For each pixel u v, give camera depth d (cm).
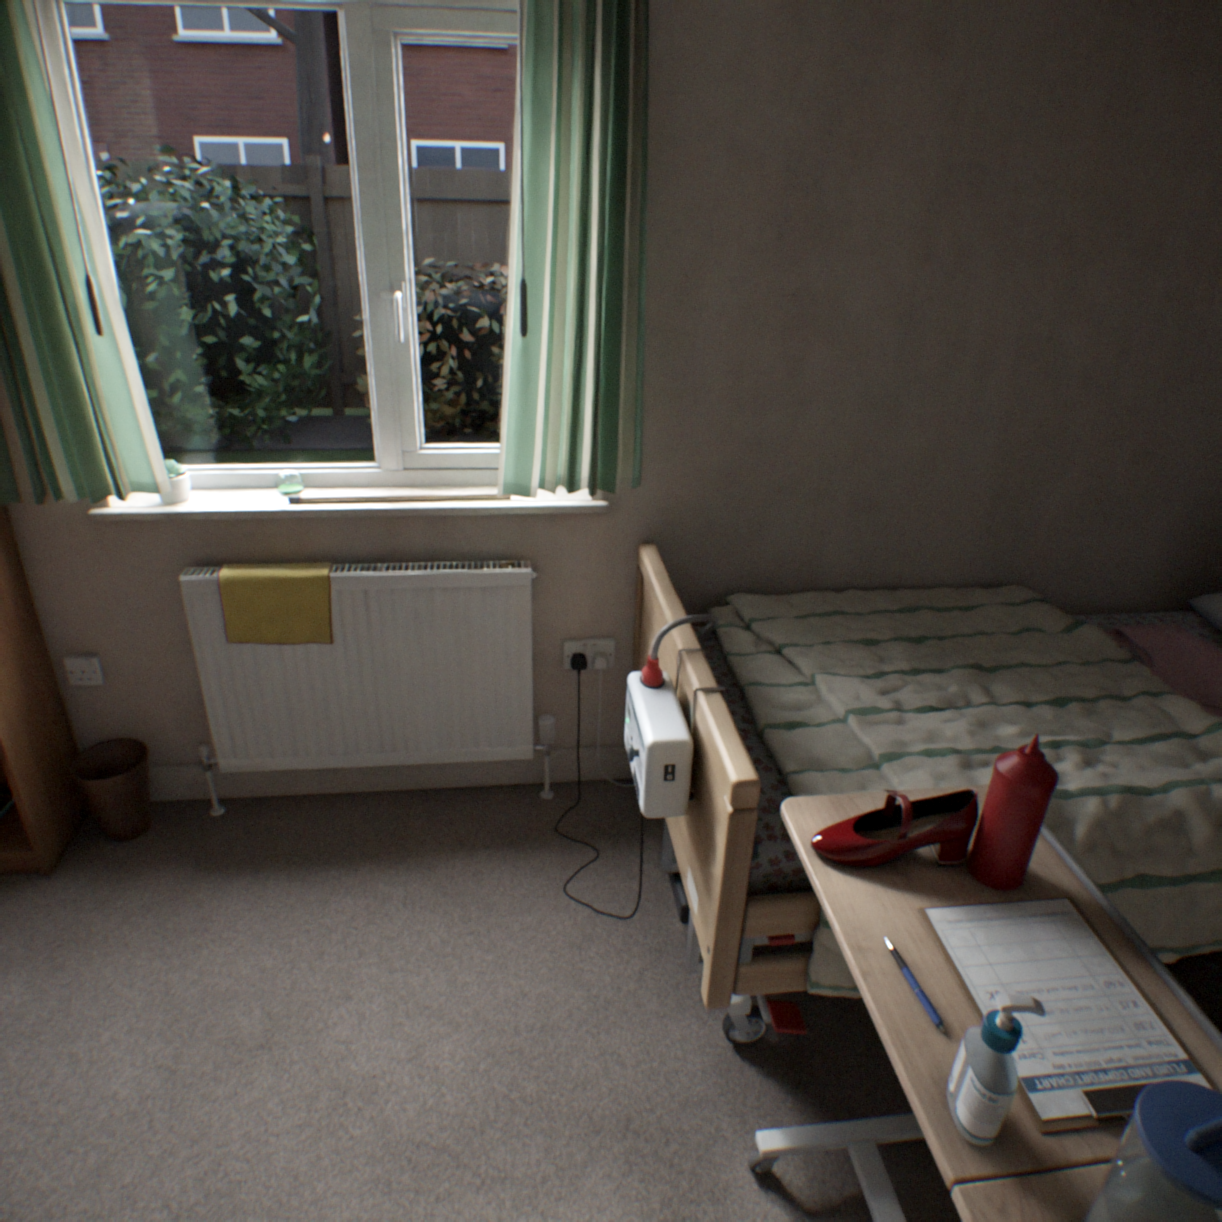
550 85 170.3
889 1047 96.2
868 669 198.5
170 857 226.2
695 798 168.8
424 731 237.7
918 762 165.8
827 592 234.6
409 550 223.3
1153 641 225.1
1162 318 220.3
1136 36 189.5
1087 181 202.6
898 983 103.8
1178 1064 93.7
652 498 225.3
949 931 110.9
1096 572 253.1
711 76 183.4
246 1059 174.6
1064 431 231.3
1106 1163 84.2
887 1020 99.0
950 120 193.1
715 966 153.7
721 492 226.9
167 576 218.2
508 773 257.0
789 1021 168.6
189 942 201.1
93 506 207.9
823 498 231.4
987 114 193.4
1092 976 104.7
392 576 215.8
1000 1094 81.5
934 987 103.3
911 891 117.8
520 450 204.4
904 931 111.3
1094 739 174.1
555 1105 168.3
